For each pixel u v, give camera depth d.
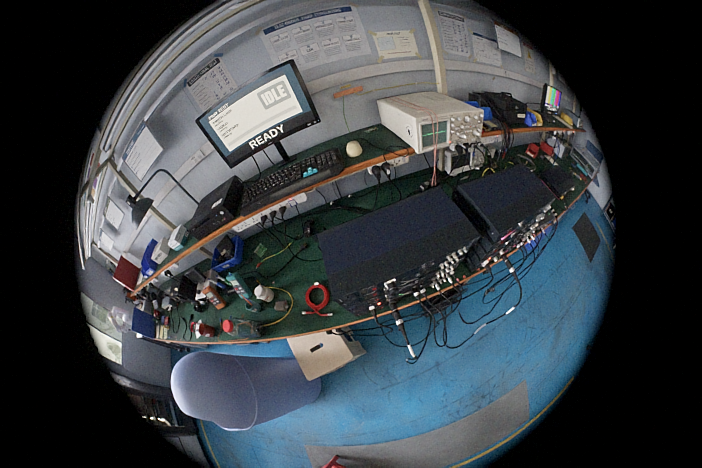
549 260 0.909
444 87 0.546
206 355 0.517
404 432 0.672
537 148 0.762
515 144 0.955
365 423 0.799
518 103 0.416
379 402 0.888
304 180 0.602
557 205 0.546
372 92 0.652
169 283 1.276
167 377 1.157
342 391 1.005
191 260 1.260
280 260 0.957
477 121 0.432
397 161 0.598
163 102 0.339
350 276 0.455
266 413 0.506
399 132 0.595
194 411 0.253
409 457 0.487
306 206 1.148
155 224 0.836
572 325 0.453
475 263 0.557
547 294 0.786
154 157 0.456
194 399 0.289
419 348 1.050
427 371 0.930
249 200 0.639
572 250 0.770
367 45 0.448
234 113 0.468
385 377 0.997
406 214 0.509
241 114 0.482
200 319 0.889
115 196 0.473
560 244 0.894
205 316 0.891
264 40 0.341
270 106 0.497
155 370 1.015
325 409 0.932
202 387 0.351
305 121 0.583
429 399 0.793
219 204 0.599
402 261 0.435
